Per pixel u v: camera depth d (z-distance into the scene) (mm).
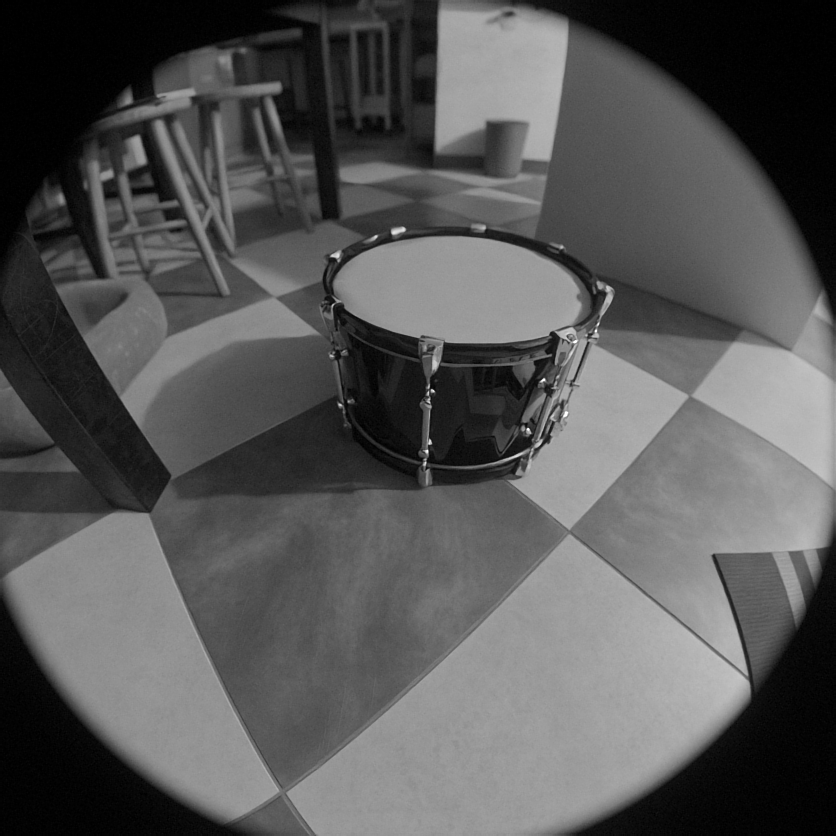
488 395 444
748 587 424
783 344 823
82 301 791
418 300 478
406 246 608
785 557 447
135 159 2106
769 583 424
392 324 438
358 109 3021
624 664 380
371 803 299
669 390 701
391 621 419
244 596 437
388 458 554
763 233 730
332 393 694
